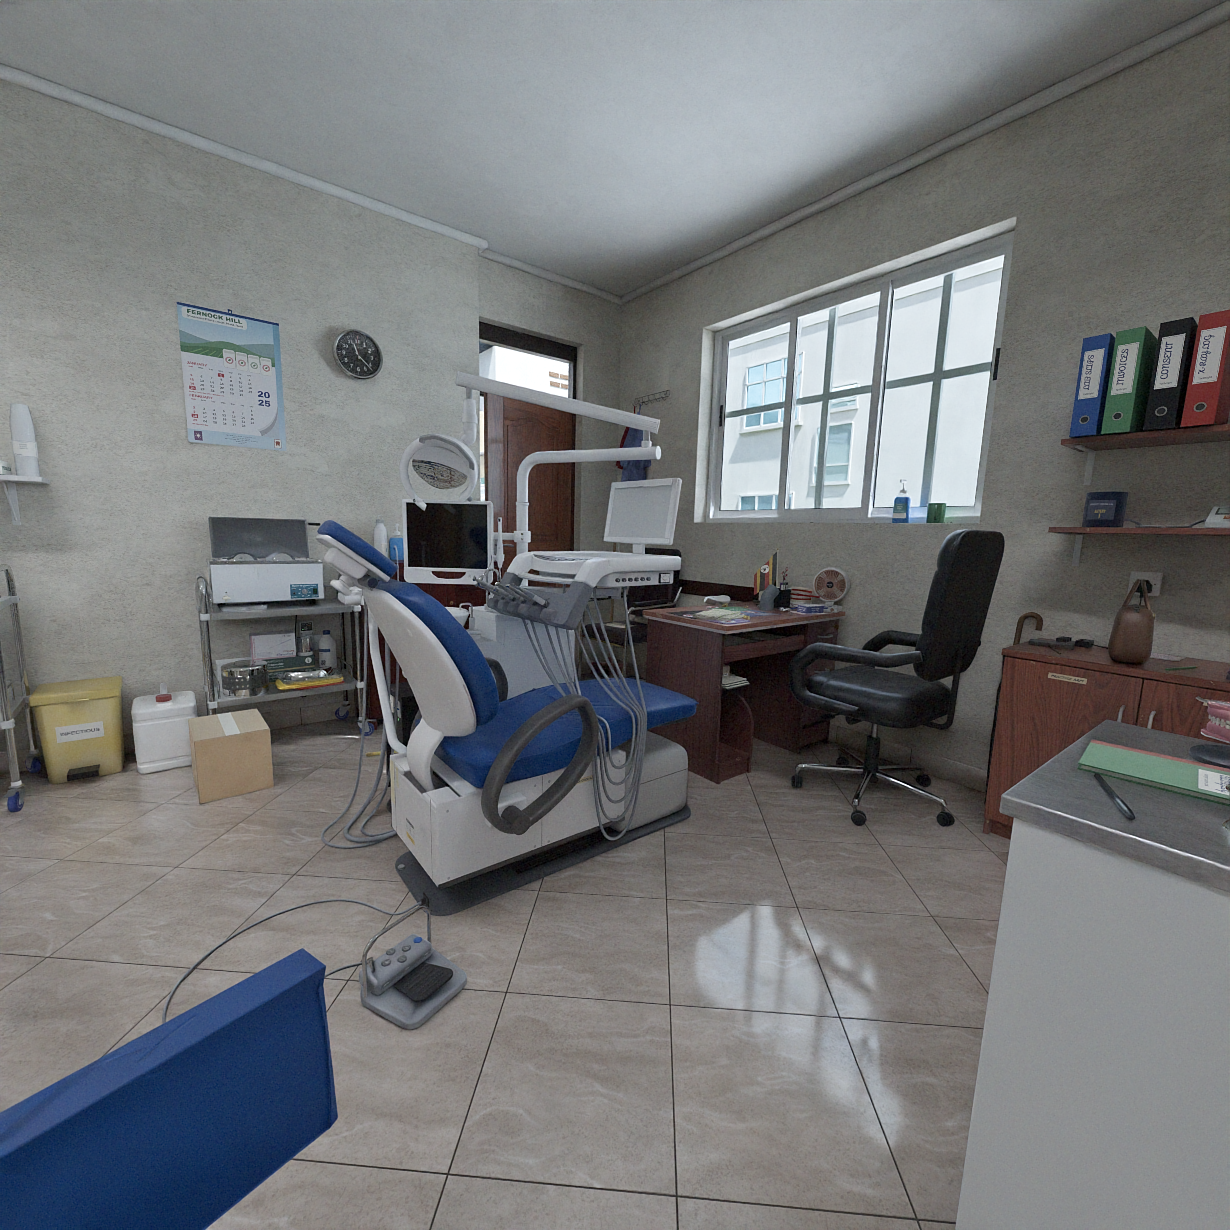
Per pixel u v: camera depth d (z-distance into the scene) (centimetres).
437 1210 95.6
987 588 225.2
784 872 194.6
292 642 300.9
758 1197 98.7
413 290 331.9
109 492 262.6
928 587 274.4
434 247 335.8
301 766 269.3
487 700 155.0
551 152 267.7
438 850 161.2
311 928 161.5
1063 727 199.7
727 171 278.2
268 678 283.5
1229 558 196.0
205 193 269.1
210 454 283.7
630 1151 105.5
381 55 215.1
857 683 237.2
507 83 227.0
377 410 328.7
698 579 392.9
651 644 290.6
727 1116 112.3
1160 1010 66.4
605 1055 124.7
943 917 173.4
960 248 263.2
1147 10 188.9
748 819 230.2
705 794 251.3
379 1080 117.7
